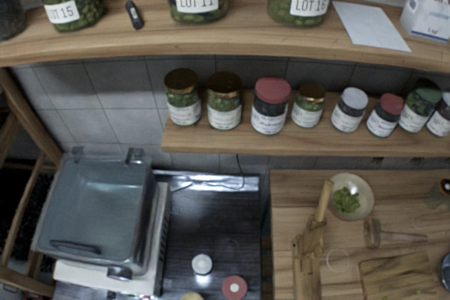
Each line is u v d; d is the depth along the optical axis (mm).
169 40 459
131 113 936
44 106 914
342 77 775
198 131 724
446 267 853
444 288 780
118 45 460
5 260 753
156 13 524
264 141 702
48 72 787
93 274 837
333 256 933
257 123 683
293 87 819
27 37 504
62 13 448
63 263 819
